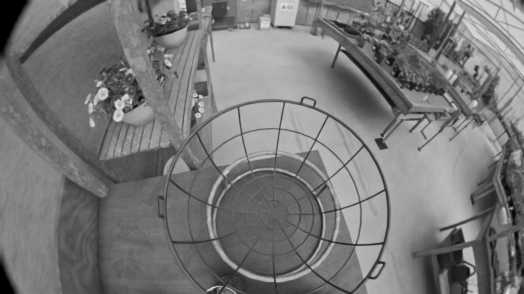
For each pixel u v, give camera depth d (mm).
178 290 285
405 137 1885
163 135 467
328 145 1634
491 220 508
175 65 669
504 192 928
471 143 2325
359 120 1891
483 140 2687
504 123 2886
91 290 176
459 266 769
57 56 177
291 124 1713
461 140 2241
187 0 1178
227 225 385
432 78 1080
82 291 145
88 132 426
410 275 1027
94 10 276
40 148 118
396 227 1267
